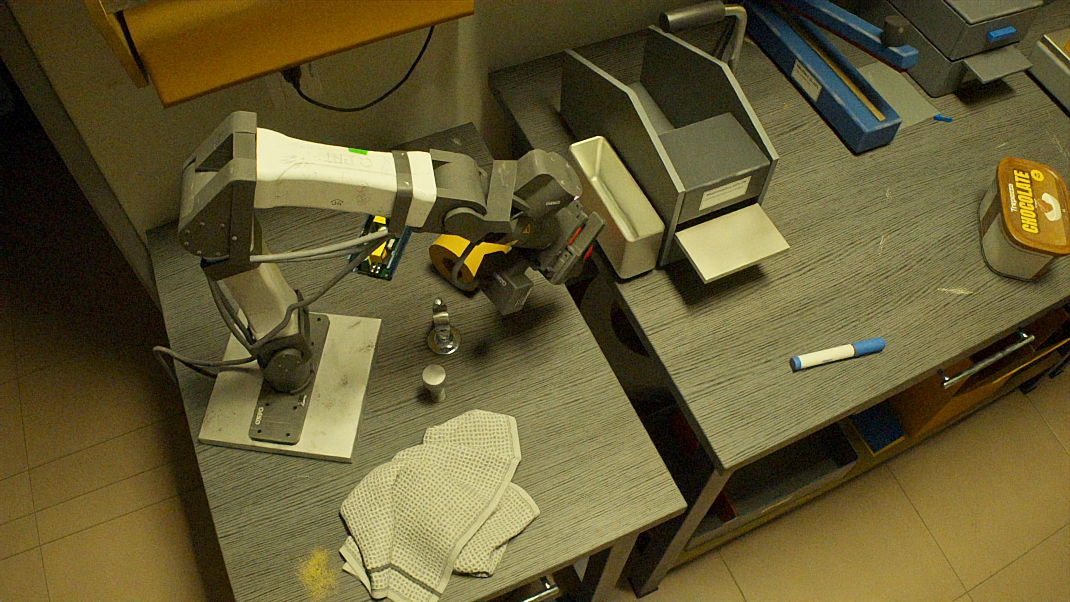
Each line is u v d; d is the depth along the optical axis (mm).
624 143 1070
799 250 1139
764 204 1183
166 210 1278
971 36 1200
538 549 1013
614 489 1056
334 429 1078
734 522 1561
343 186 784
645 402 1783
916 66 1318
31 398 1986
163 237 1268
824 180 1210
